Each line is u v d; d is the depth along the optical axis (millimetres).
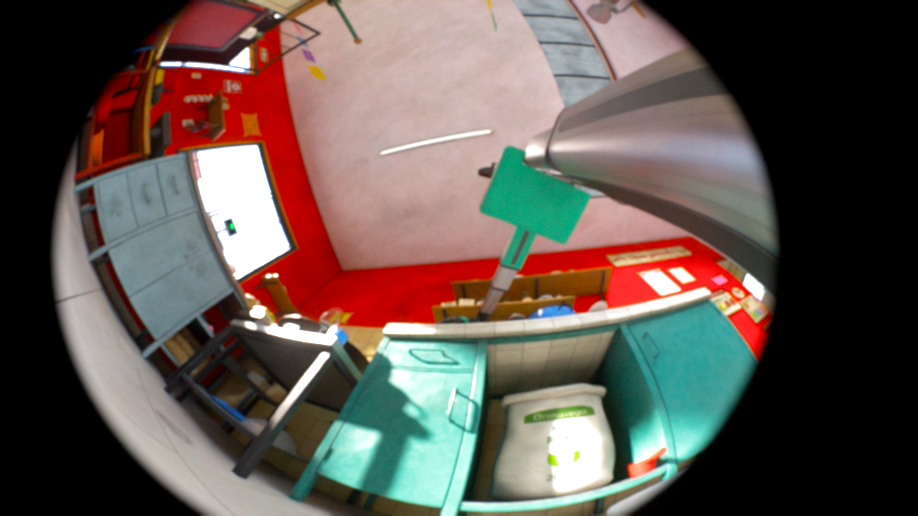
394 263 3040
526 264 2307
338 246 3152
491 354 836
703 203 75
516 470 355
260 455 288
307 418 994
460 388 600
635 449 241
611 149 184
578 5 741
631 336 536
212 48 573
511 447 452
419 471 346
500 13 1212
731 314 491
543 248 2439
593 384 764
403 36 1640
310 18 1549
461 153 2215
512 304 1366
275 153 2214
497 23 1315
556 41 1369
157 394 295
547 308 964
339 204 2847
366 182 2623
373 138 2353
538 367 816
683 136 67
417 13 1418
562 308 931
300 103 2296
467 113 1994
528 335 741
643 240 1981
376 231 2891
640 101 109
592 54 1292
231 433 782
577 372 783
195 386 487
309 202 2789
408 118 2160
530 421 507
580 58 1398
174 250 855
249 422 433
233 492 102
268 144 2098
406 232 2794
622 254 1911
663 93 72
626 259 1799
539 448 395
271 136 2124
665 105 75
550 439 408
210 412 920
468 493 447
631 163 156
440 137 2187
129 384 149
